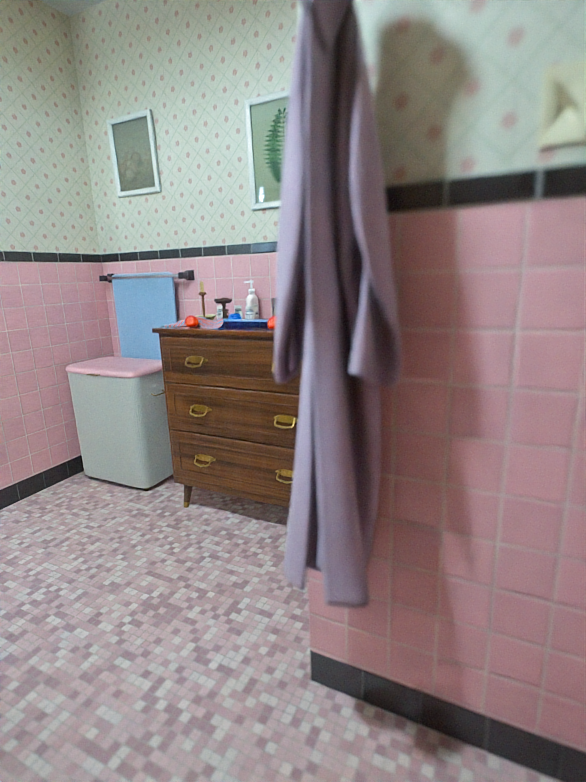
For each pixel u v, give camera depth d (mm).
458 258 810
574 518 824
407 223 835
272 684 1206
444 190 792
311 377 802
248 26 1920
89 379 2274
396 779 971
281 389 1712
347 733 1071
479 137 759
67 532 1974
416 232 832
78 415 2382
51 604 1534
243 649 1323
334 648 1153
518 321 790
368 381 814
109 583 1631
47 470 2402
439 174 800
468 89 751
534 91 712
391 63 793
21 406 2248
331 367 800
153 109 2225
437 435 903
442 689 1036
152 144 2241
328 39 707
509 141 742
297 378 1669
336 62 746
